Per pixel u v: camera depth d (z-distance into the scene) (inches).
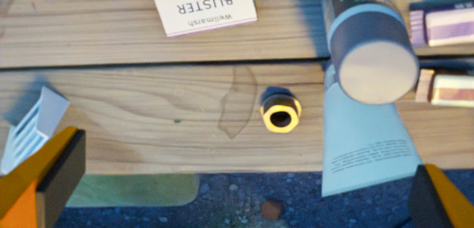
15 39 21.73
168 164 24.39
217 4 19.92
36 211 5.08
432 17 19.88
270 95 22.41
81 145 6.04
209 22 20.28
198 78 22.23
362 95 15.08
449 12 19.78
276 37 21.23
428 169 6.02
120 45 21.67
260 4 20.60
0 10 21.14
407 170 16.01
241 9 19.98
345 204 64.63
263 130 23.31
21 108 23.29
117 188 41.63
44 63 22.21
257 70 21.94
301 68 21.82
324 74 21.90
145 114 23.17
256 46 21.45
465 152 23.41
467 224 4.97
